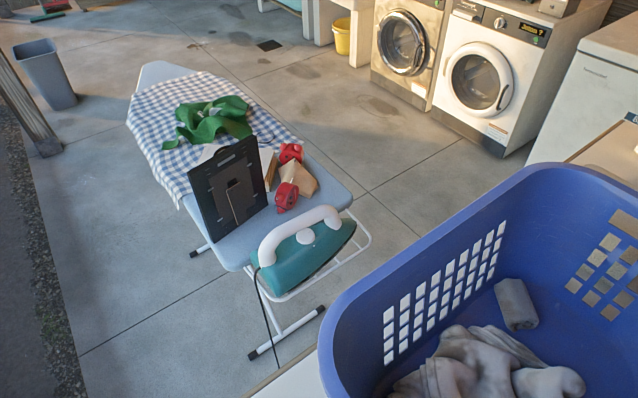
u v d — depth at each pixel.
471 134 2.520
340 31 3.339
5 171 2.465
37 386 1.524
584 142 1.926
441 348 0.661
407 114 2.811
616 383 0.658
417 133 2.645
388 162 2.436
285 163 1.090
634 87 1.655
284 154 1.066
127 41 3.840
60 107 2.948
